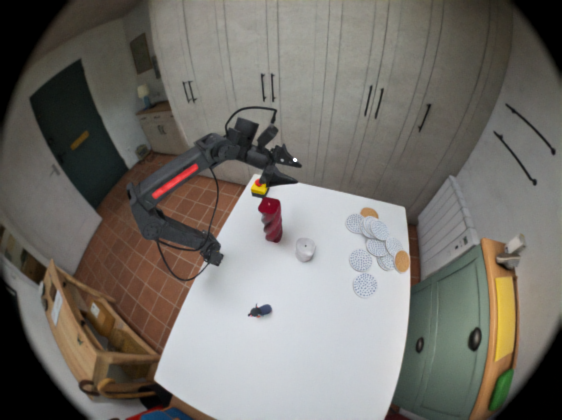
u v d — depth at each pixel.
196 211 1.689
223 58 0.920
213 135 0.395
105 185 1.797
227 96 1.152
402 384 0.513
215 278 0.597
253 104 1.168
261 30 0.740
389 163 1.183
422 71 0.648
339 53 0.761
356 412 0.268
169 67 1.014
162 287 1.165
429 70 0.623
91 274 1.070
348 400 0.307
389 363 0.378
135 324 0.898
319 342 0.458
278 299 0.557
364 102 0.931
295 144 1.339
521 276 0.265
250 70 0.970
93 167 1.521
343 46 0.722
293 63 0.879
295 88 1.004
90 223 1.349
